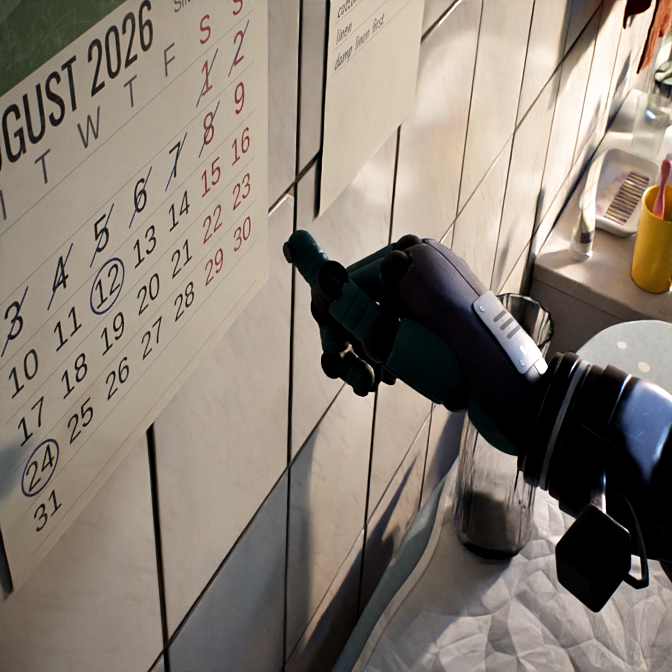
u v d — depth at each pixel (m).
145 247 0.503
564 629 0.939
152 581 0.622
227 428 0.654
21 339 0.436
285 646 0.894
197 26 0.487
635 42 1.609
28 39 0.387
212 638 0.735
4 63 0.380
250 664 0.825
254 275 0.621
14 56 0.383
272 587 0.819
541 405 0.506
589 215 1.354
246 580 0.762
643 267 1.332
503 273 1.243
